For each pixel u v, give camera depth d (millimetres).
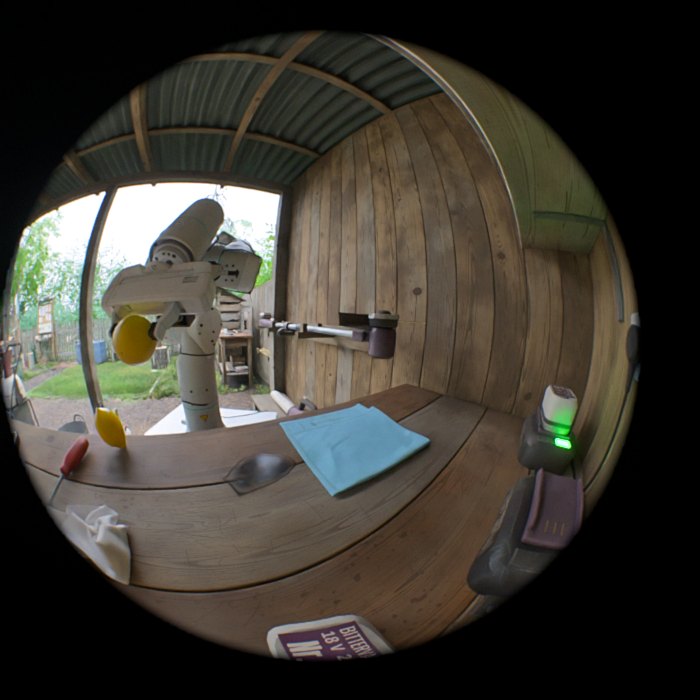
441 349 558
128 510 89
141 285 188
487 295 412
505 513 81
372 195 720
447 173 405
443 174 420
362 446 302
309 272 1229
